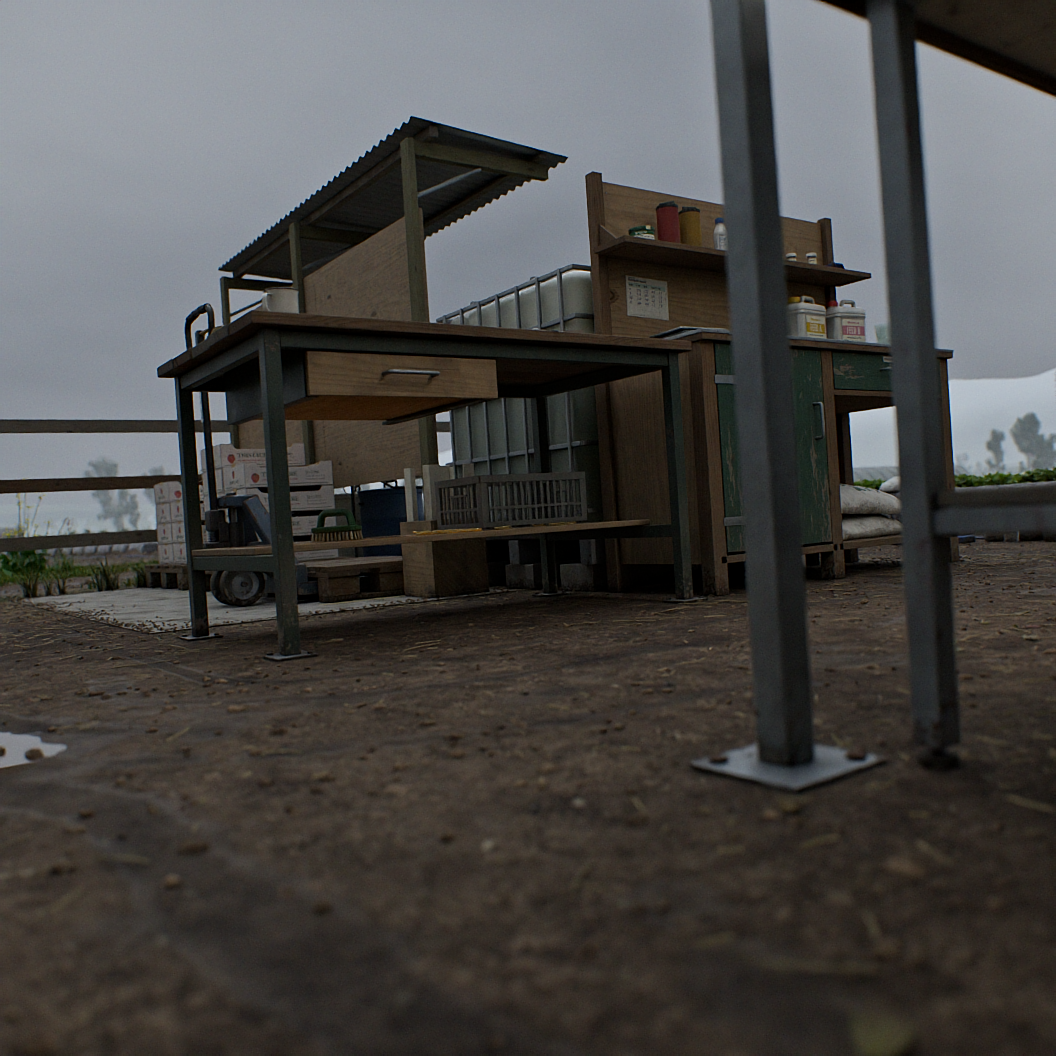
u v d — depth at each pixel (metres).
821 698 1.415
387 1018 0.576
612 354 2.856
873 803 0.913
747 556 1.061
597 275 3.508
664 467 3.287
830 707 1.351
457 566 3.804
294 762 1.233
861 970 0.585
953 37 1.167
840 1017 0.544
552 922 0.697
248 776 1.177
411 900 0.753
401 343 2.454
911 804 0.904
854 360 3.544
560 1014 0.565
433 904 0.743
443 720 1.437
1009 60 1.242
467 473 3.870
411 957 0.651
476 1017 0.568
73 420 6.202
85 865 0.883
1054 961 0.586
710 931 0.665
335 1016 0.580
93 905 0.785
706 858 0.802
